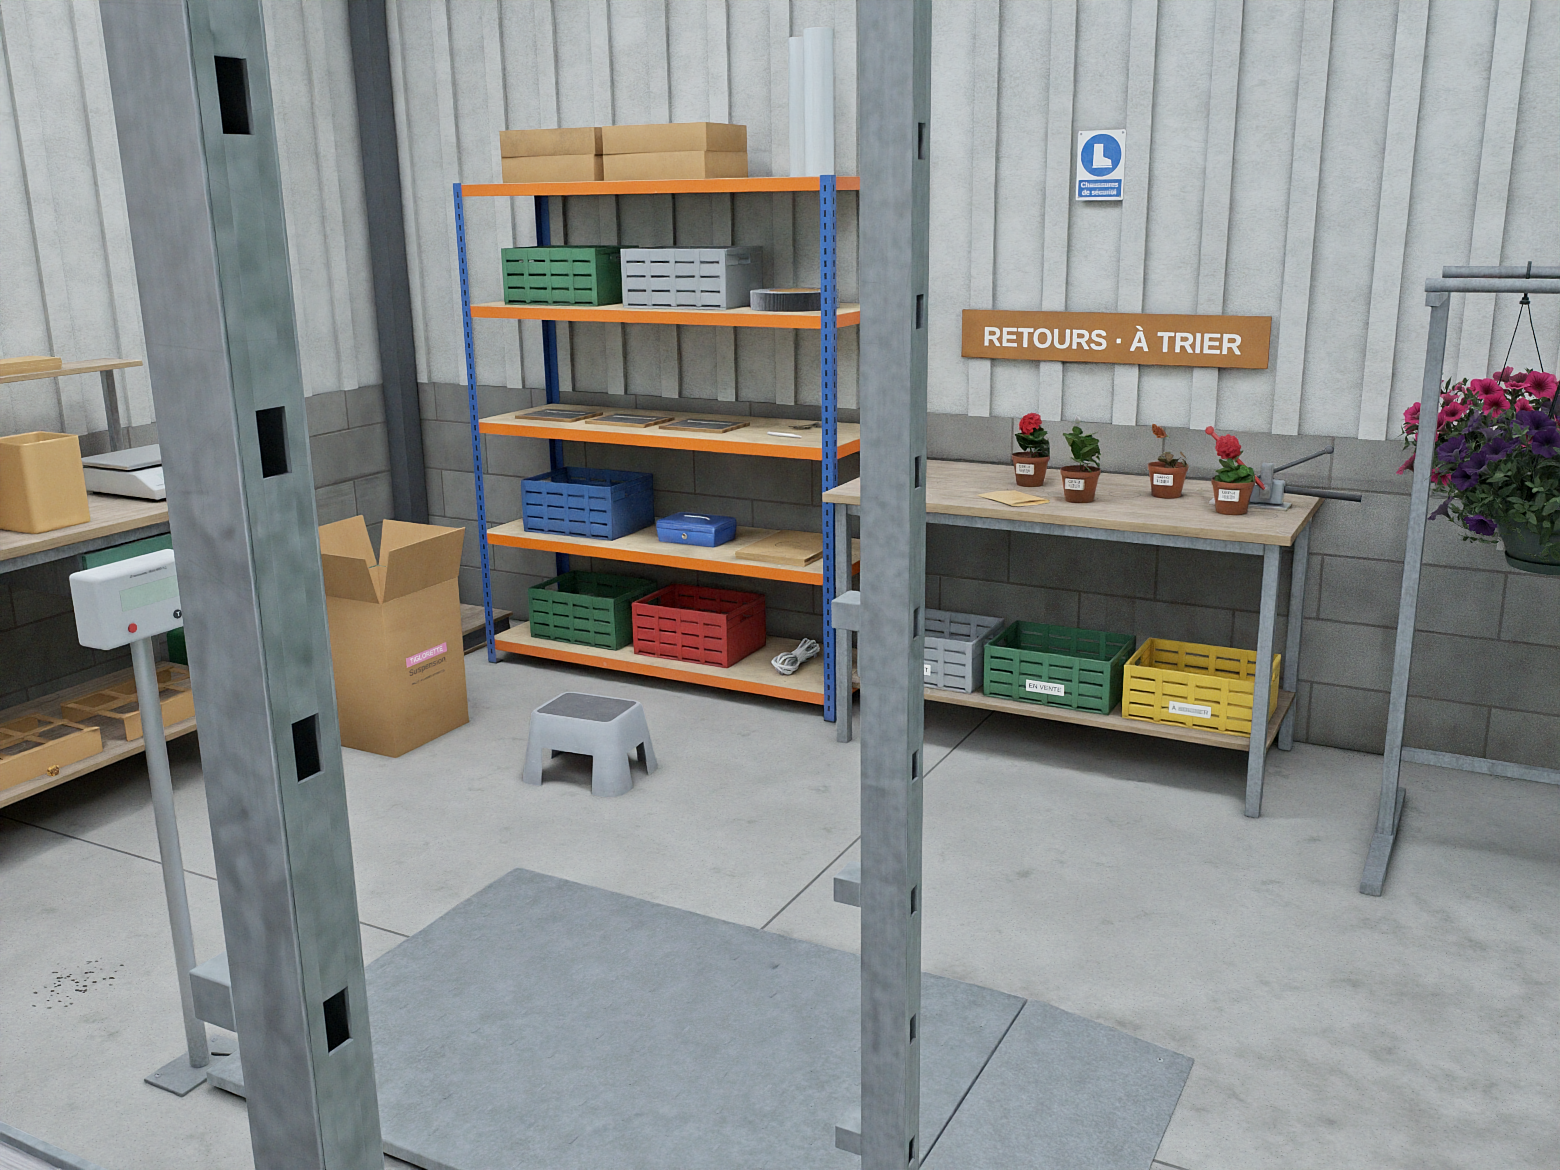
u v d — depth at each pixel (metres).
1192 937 3.380
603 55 5.161
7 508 3.771
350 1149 0.517
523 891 3.563
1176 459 4.253
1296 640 4.393
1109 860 3.773
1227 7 4.138
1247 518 3.956
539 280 5.022
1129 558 4.676
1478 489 3.166
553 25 5.244
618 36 5.138
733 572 4.835
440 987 3.135
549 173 4.907
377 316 5.834
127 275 4.797
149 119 0.420
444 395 5.908
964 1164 2.544
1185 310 4.421
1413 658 4.327
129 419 4.877
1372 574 4.325
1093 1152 2.607
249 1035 0.506
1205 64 4.223
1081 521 4.015
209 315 0.428
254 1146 0.521
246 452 0.440
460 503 6.010
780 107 4.880
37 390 4.579
